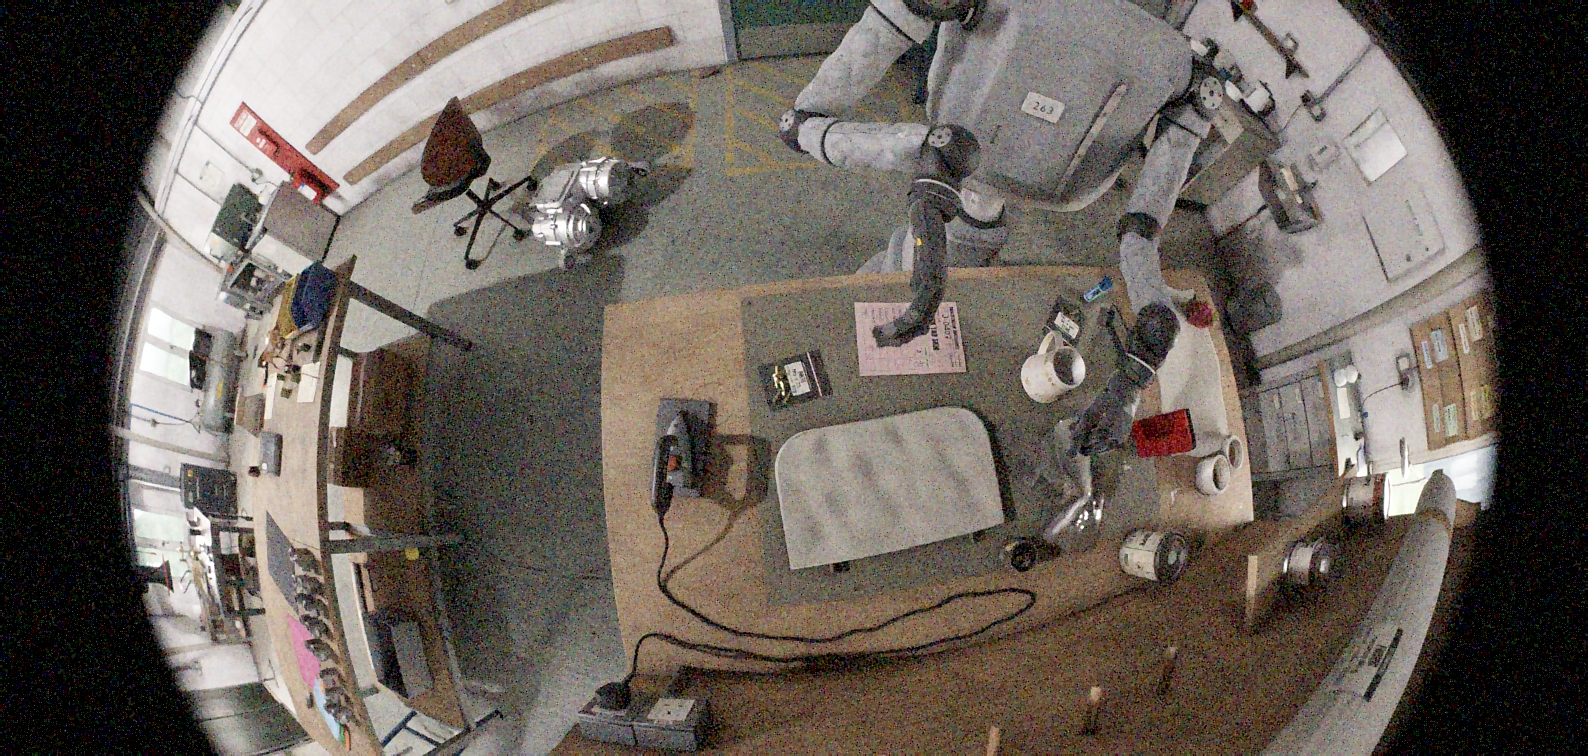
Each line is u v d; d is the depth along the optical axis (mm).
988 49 434
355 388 1143
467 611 1369
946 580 657
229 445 1500
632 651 630
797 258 1750
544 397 1616
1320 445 847
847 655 631
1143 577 586
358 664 1191
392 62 1143
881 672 589
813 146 562
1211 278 1757
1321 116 599
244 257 1125
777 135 1935
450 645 1132
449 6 1038
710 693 555
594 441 1570
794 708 499
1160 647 386
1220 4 873
